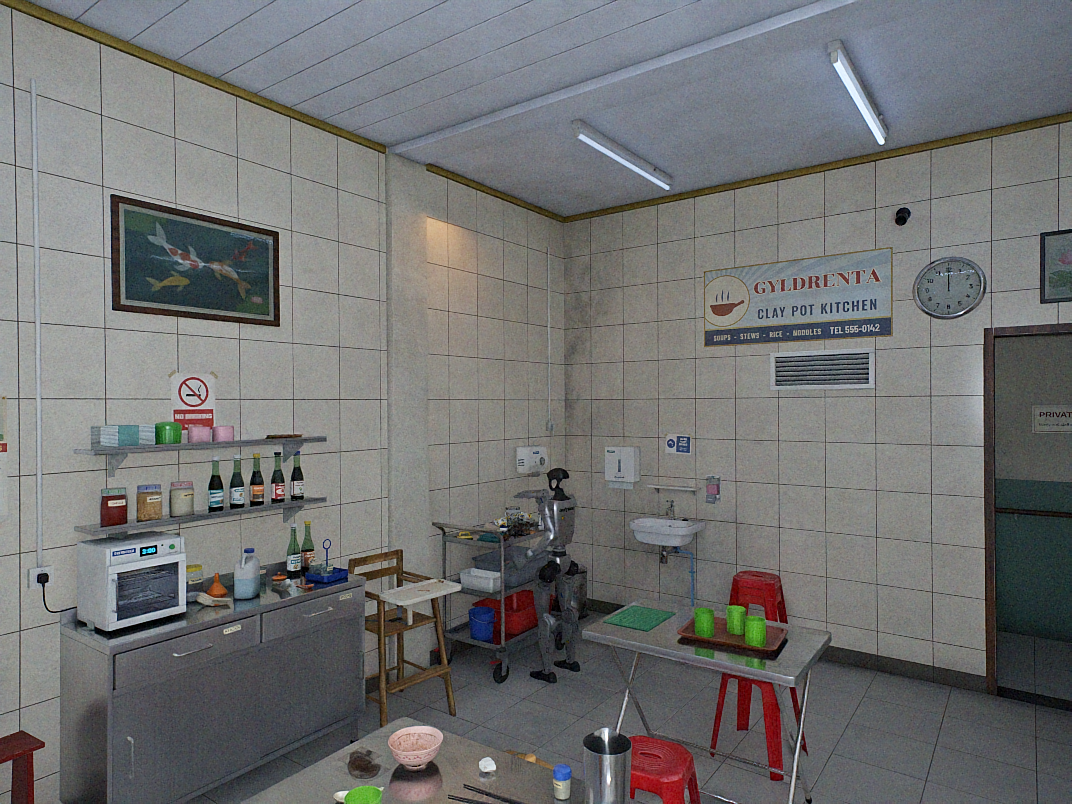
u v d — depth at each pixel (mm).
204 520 3268
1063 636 4935
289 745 3139
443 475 4598
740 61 3084
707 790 3049
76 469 2835
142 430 2905
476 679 4276
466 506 4786
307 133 3741
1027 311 3924
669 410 5234
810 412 4623
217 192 3326
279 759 3342
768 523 4795
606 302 5557
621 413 5482
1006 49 3117
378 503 4137
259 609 3002
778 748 3151
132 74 3020
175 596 2900
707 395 5052
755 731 3592
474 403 4858
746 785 3088
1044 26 2934
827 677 4288
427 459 4391
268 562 3540
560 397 5754
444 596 4479
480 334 4914
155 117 3096
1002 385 5130
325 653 3326
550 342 5636
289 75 3281
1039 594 5012
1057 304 3846
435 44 3004
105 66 2933
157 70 3105
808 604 4641
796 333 4671
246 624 2950
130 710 2593
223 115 3355
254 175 3485
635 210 5395
